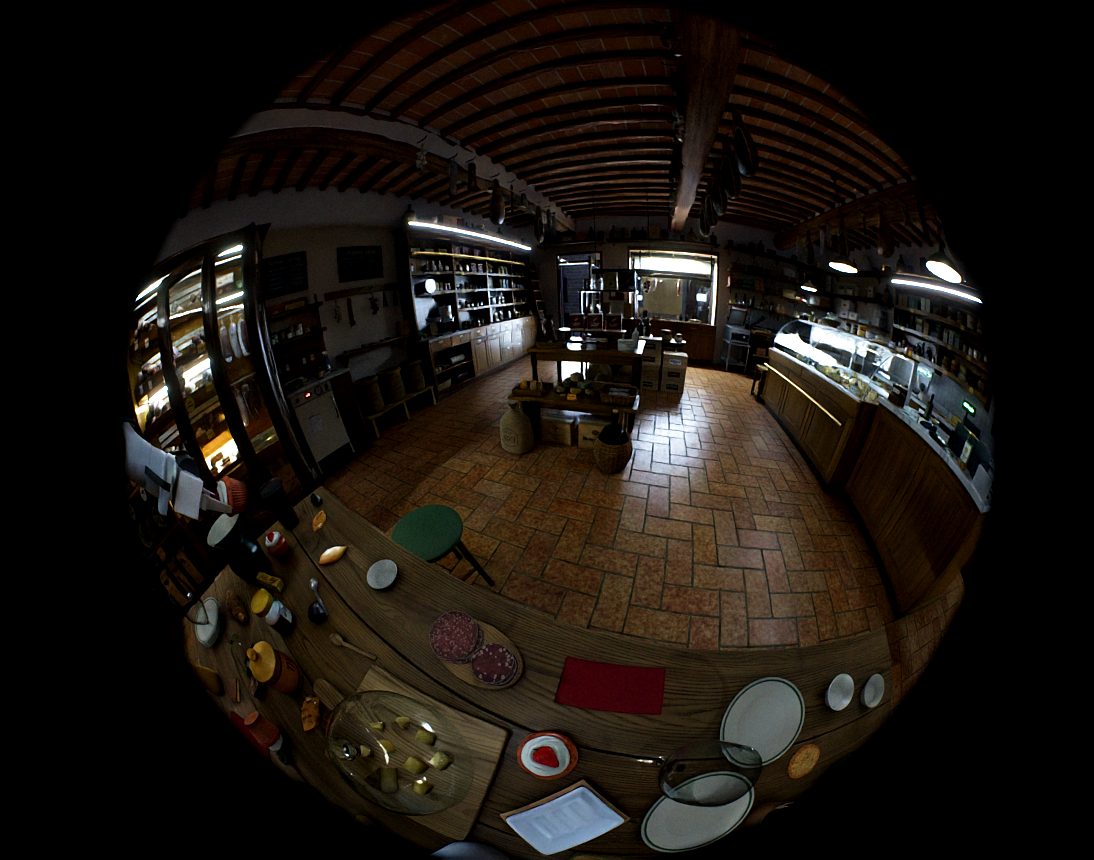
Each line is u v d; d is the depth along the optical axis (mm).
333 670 212
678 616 935
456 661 284
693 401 3157
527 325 5536
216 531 232
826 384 1444
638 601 1040
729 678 229
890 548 579
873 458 948
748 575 1035
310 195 1169
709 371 4477
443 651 292
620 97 928
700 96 545
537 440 2435
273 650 142
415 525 940
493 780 121
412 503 1684
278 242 1115
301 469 1312
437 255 3022
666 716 203
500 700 245
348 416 2369
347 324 2278
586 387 2170
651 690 245
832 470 1316
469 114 1076
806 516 1269
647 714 213
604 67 580
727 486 1689
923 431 444
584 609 1031
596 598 1080
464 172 1767
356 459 2204
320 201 1326
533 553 1336
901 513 562
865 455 1046
